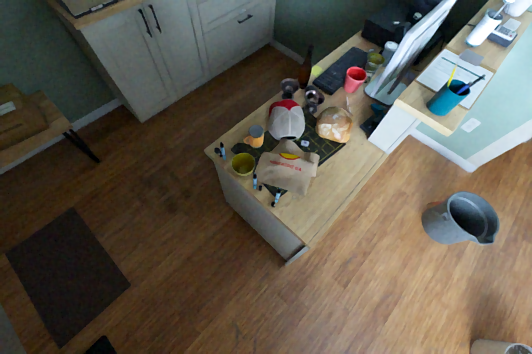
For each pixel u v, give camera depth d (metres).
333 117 1.051
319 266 1.573
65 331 1.343
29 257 1.511
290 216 0.935
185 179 1.820
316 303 1.473
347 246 1.642
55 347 1.316
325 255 1.607
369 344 1.387
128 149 1.920
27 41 1.424
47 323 1.357
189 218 1.683
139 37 1.516
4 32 1.332
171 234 1.626
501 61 0.996
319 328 1.413
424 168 1.963
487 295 1.537
